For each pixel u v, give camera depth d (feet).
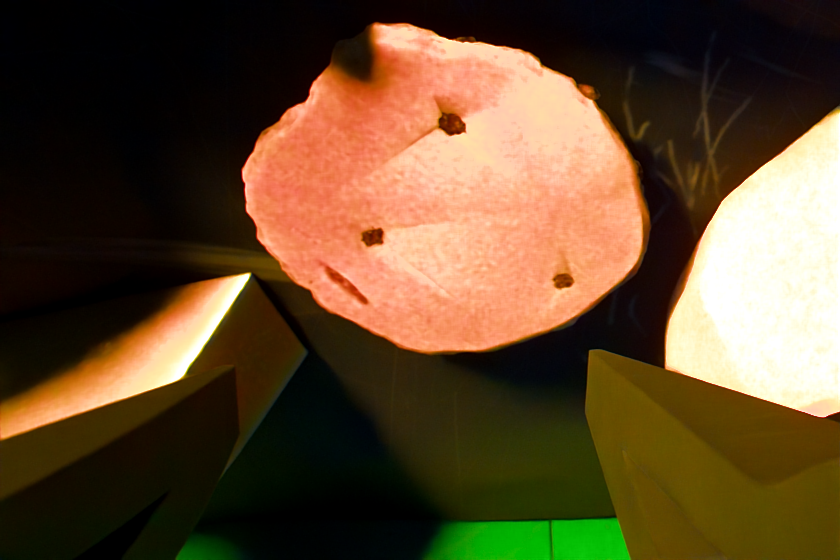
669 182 0.808
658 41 0.716
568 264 0.743
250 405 0.719
